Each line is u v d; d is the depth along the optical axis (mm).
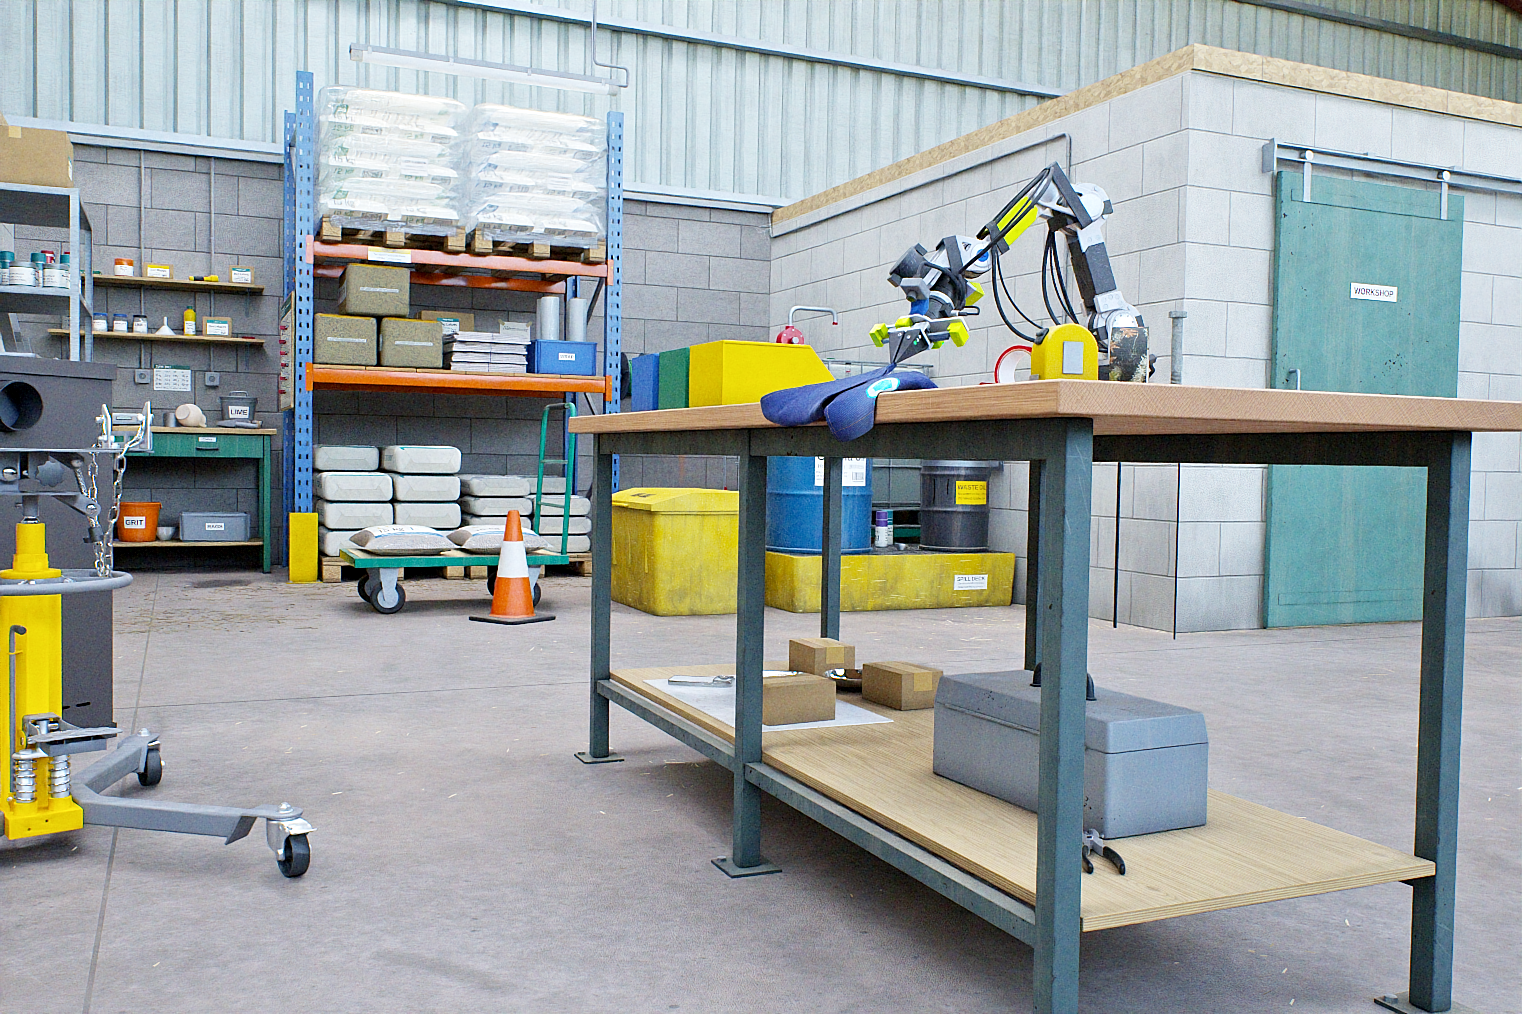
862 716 2728
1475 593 6678
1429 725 1805
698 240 9659
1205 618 5953
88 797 2448
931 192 7785
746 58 10089
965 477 6859
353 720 3671
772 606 6636
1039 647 2639
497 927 2086
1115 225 6253
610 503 3227
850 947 2027
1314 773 3234
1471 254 6566
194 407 7866
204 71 8572
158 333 8056
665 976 1901
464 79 9223
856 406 1835
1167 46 11787
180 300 8255
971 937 2078
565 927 2092
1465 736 3716
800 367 2508
